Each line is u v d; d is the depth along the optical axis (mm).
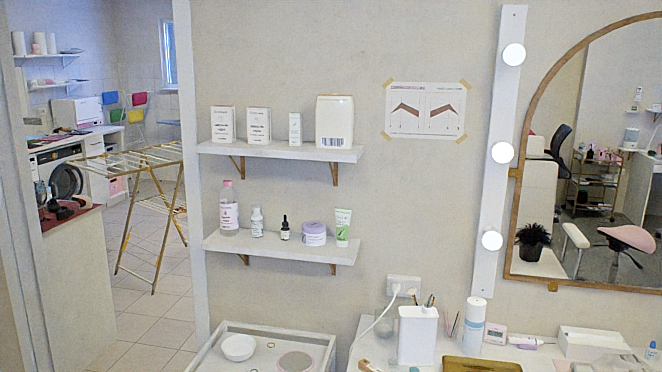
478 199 1530
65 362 2527
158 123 6312
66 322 2517
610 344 1463
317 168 1617
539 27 1358
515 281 1577
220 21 1550
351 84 1516
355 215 1634
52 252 2386
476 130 1473
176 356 2812
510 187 1498
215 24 1556
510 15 1333
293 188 1655
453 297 1639
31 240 2072
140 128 6389
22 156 2008
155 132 6357
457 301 1640
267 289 1789
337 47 1494
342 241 1571
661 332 1520
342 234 1563
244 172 1670
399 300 1686
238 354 1645
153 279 3741
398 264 1649
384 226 1622
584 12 1324
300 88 1554
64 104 5059
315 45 1506
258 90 1586
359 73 1501
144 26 5985
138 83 6216
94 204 2750
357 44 1478
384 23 1445
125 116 6152
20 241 2028
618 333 1521
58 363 2298
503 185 1465
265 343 1719
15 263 2017
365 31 1463
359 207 1623
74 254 2544
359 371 1419
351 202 1624
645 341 1539
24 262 2056
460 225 1565
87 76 5665
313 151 1441
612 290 1517
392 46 1458
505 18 1338
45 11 4963
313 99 1555
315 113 1467
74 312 2573
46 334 2206
